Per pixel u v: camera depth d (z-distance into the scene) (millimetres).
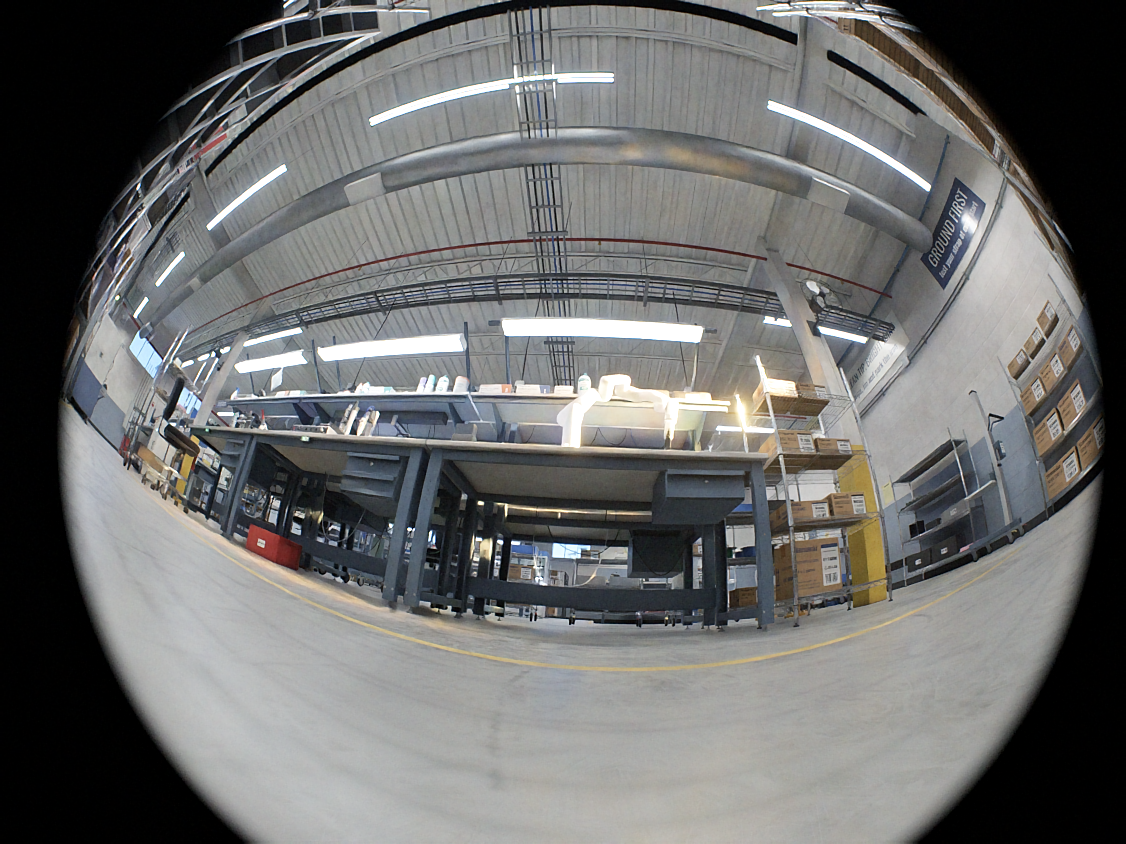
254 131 1724
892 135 1747
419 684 281
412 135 2866
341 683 195
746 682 362
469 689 312
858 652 351
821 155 2597
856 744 93
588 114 2814
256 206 2985
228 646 127
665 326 2484
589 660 705
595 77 1831
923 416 2911
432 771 107
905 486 3228
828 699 197
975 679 61
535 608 4434
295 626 319
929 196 1820
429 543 6415
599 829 74
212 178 1932
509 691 337
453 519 2352
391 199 3693
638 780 124
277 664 160
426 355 5966
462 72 2184
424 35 1559
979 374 1813
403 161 2281
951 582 817
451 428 3012
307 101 1785
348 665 258
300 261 4327
